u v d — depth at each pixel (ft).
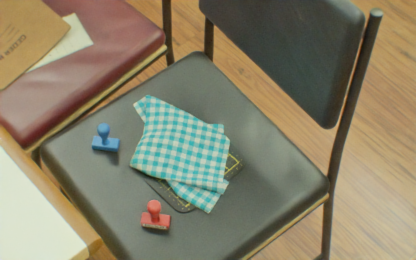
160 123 5.462
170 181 5.207
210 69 5.821
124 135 5.483
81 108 5.833
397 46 8.201
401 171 7.305
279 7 4.850
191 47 8.229
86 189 5.230
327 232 5.809
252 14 5.089
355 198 7.142
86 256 4.057
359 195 7.160
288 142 5.436
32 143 5.591
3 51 5.925
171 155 5.288
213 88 5.716
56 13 6.174
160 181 5.250
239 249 4.988
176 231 5.039
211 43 5.909
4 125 5.569
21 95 5.701
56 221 4.096
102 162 5.354
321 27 4.613
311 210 5.343
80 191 5.227
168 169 5.221
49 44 5.938
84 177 5.285
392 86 7.892
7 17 6.029
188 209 5.122
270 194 5.190
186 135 5.384
